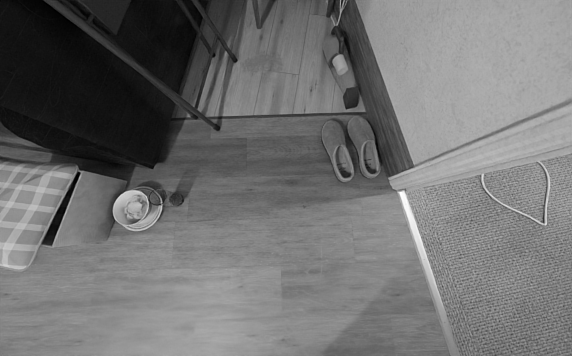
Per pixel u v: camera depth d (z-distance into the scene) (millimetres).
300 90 992
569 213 851
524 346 744
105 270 812
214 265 814
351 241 831
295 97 984
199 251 826
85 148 625
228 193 879
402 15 644
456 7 474
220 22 1089
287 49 1047
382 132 855
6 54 390
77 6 459
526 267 805
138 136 740
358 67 951
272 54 1041
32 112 442
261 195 877
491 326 760
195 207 867
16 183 637
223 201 872
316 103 975
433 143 620
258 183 889
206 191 882
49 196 645
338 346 748
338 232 840
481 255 816
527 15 356
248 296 788
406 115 716
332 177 893
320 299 784
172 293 792
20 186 629
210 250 827
